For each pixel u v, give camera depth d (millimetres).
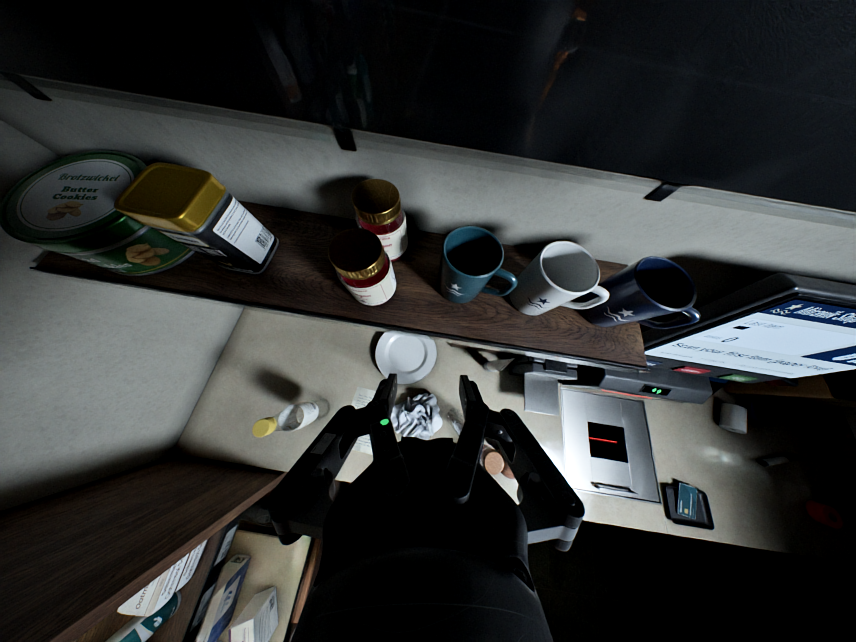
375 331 678
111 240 247
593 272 242
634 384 506
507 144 52
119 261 270
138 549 298
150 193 212
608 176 224
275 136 240
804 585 1244
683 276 245
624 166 52
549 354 300
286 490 81
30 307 319
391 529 72
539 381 584
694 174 52
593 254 345
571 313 319
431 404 600
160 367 490
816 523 570
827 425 635
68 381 364
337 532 71
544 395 572
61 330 349
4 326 301
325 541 70
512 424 118
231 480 483
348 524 73
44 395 343
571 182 237
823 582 1254
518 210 285
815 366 363
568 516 76
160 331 479
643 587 1201
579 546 1246
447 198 284
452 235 246
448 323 303
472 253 292
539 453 101
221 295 298
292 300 301
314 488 89
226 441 557
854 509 578
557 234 315
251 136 244
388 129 53
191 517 366
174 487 431
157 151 285
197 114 230
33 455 342
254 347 640
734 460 610
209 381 602
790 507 579
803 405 675
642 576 1217
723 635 1153
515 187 253
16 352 313
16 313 309
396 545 68
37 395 337
